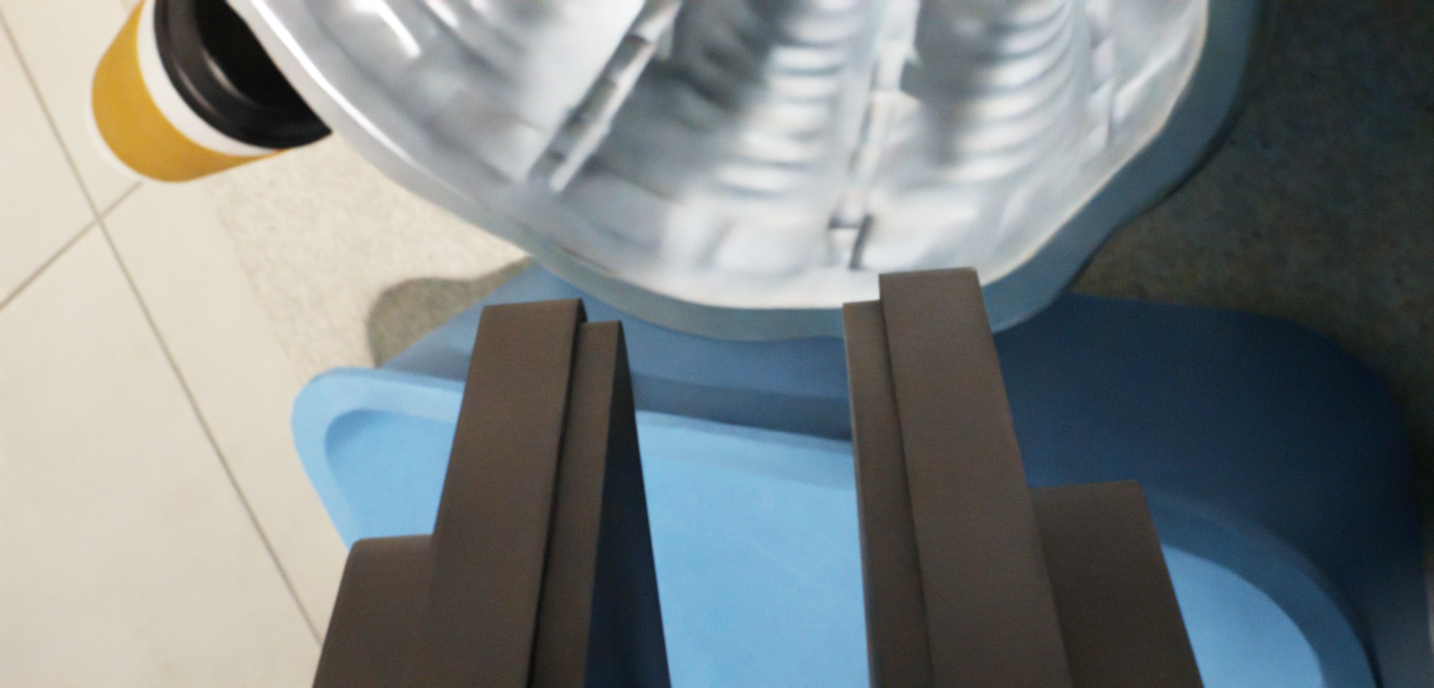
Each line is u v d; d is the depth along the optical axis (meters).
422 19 0.452
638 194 0.441
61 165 0.636
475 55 0.455
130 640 0.688
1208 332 0.473
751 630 0.676
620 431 0.104
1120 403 0.455
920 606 0.083
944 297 0.104
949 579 0.083
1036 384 0.470
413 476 0.595
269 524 0.737
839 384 0.490
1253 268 0.475
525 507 0.090
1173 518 0.407
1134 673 0.089
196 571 0.710
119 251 0.661
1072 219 0.355
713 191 0.439
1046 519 0.100
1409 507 0.476
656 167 0.443
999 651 0.078
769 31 0.454
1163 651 0.090
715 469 0.628
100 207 0.652
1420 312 0.457
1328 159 0.444
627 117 0.447
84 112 0.641
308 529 0.755
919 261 0.398
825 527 0.618
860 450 0.094
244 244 0.694
